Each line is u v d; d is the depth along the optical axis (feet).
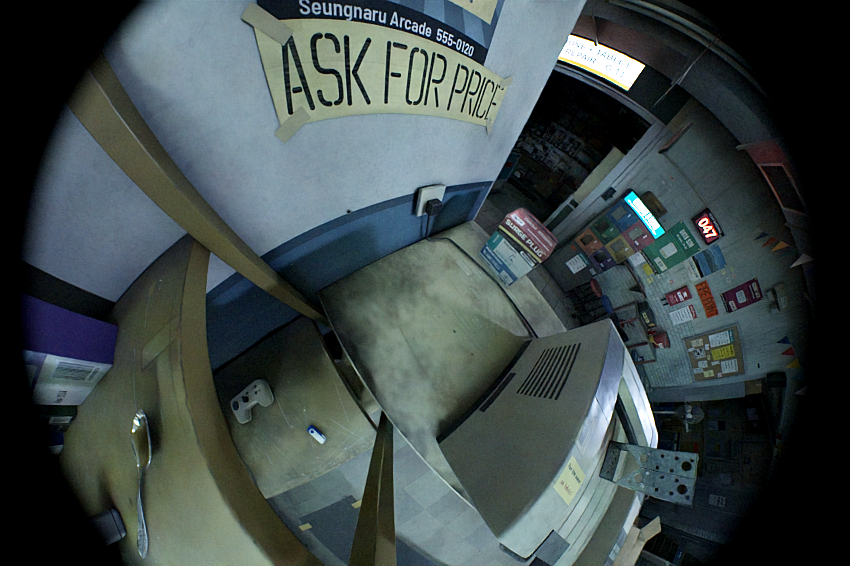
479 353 1.175
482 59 0.312
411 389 0.989
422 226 1.408
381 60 0.243
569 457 0.253
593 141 5.386
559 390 0.527
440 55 0.275
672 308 2.064
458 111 0.565
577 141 6.392
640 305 3.200
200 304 0.234
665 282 2.212
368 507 0.270
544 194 10.552
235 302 0.637
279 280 0.731
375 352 1.060
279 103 0.214
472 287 1.434
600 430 0.292
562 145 7.504
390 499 0.334
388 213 1.016
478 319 1.303
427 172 0.887
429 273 1.419
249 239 0.498
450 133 0.689
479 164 1.064
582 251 4.539
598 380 0.391
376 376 0.990
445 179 1.034
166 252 0.192
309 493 1.773
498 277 1.533
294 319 1.226
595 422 0.308
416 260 1.458
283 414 0.847
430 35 0.193
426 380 1.032
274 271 0.707
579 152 7.038
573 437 0.294
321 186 0.577
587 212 4.144
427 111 0.510
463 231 1.760
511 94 0.536
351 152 0.529
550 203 10.998
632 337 3.851
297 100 0.240
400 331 1.157
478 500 0.294
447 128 0.650
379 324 1.152
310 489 1.837
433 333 1.191
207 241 0.290
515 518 0.174
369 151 0.572
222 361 0.805
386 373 1.010
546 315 1.459
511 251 1.254
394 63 0.267
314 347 1.150
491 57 0.306
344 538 1.271
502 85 0.463
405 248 1.499
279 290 0.742
